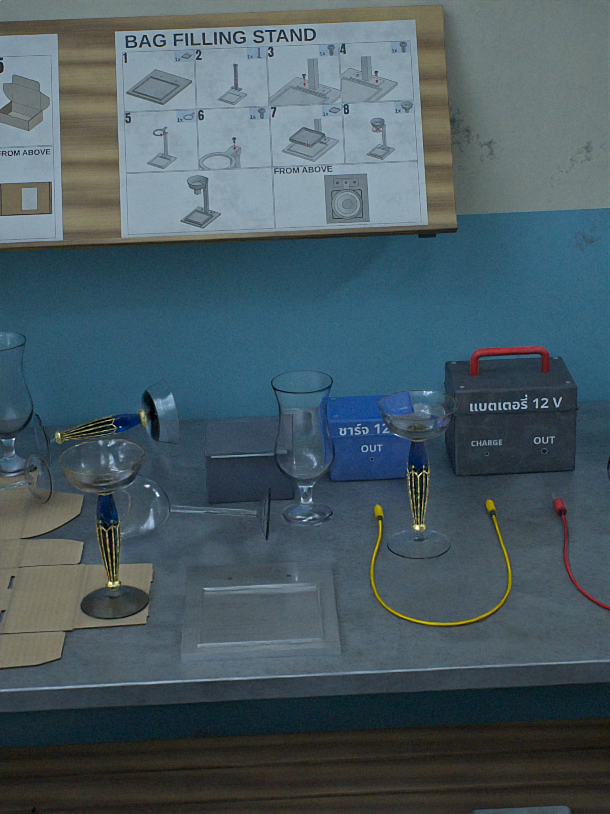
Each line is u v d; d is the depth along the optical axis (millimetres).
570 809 2080
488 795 2138
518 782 2163
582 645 1828
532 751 2235
